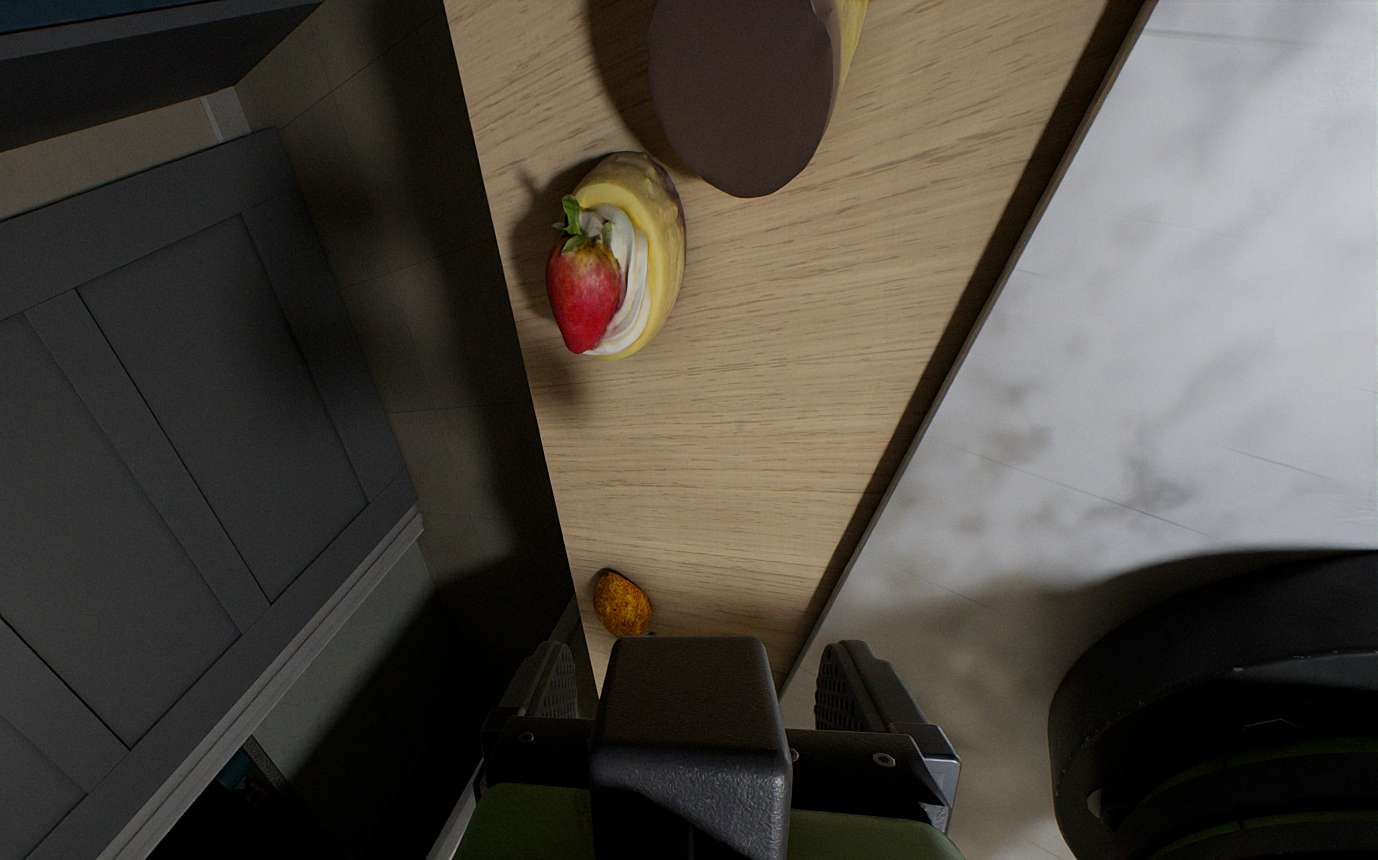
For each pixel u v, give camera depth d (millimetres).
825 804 95
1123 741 244
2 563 989
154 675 1221
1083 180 190
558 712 170
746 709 81
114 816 1174
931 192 222
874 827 87
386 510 1714
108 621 1136
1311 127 160
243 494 1343
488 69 291
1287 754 197
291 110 1255
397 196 1222
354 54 1093
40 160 1053
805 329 275
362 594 1725
